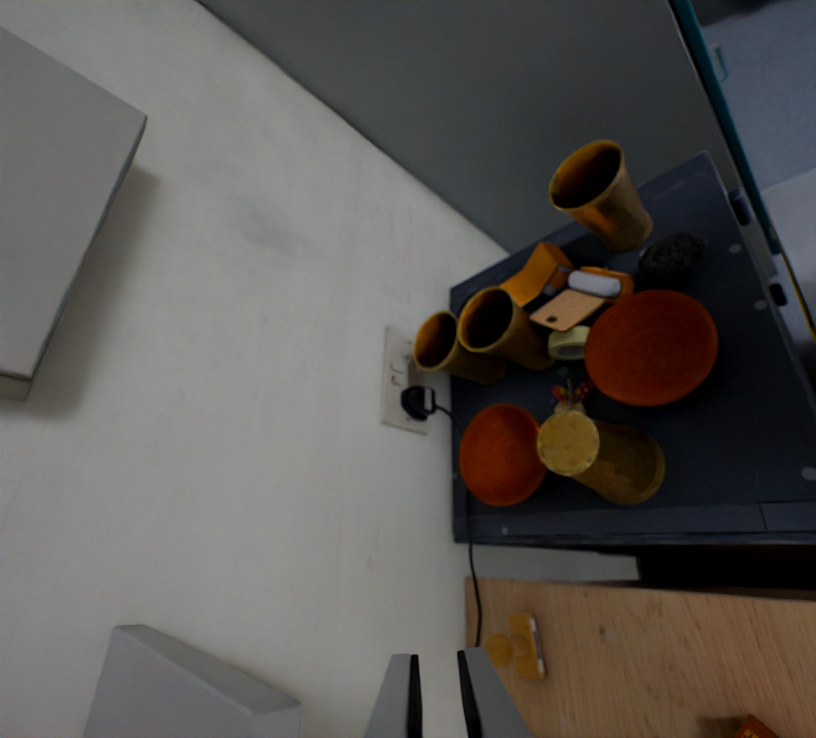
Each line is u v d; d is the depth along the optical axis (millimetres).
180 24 520
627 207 454
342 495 482
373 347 587
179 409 388
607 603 437
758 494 354
